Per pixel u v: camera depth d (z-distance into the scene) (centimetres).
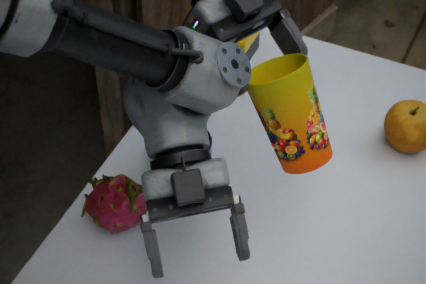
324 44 128.2
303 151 87.2
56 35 65.5
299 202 103.5
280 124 85.9
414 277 95.1
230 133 112.7
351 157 109.6
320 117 87.4
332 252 97.6
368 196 104.4
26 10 62.0
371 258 97.1
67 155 215.6
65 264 95.6
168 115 81.0
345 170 107.8
